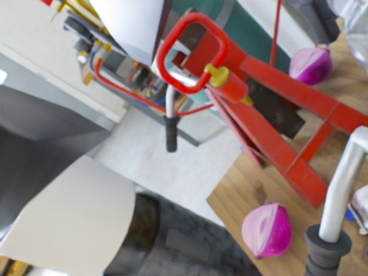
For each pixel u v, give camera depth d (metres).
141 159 2.635
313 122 0.503
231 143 1.762
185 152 2.115
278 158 0.398
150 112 1.829
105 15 0.104
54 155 0.062
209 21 0.295
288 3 0.411
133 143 2.976
